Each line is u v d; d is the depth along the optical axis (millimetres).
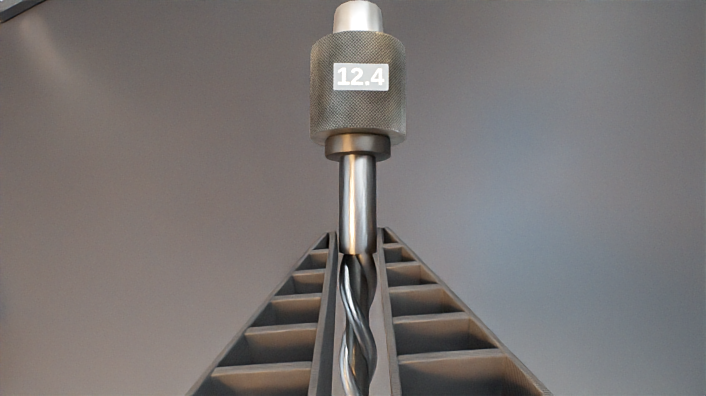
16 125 336
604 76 337
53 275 246
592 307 218
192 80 362
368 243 123
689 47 355
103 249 256
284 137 311
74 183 292
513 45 371
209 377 79
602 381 195
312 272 111
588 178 272
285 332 89
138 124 329
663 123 300
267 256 247
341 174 127
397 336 89
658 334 207
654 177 269
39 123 336
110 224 268
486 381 79
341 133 122
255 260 246
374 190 126
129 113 338
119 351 216
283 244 252
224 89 352
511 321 215
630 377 196
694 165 274
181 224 265
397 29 397
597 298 221
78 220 271
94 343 219
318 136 126
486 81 340
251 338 90
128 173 296
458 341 90
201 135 317
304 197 274
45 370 212
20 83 373
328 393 85
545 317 216
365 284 125
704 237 240
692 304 216
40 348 219
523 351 206
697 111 306
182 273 243
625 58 350
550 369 200
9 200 285
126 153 309
